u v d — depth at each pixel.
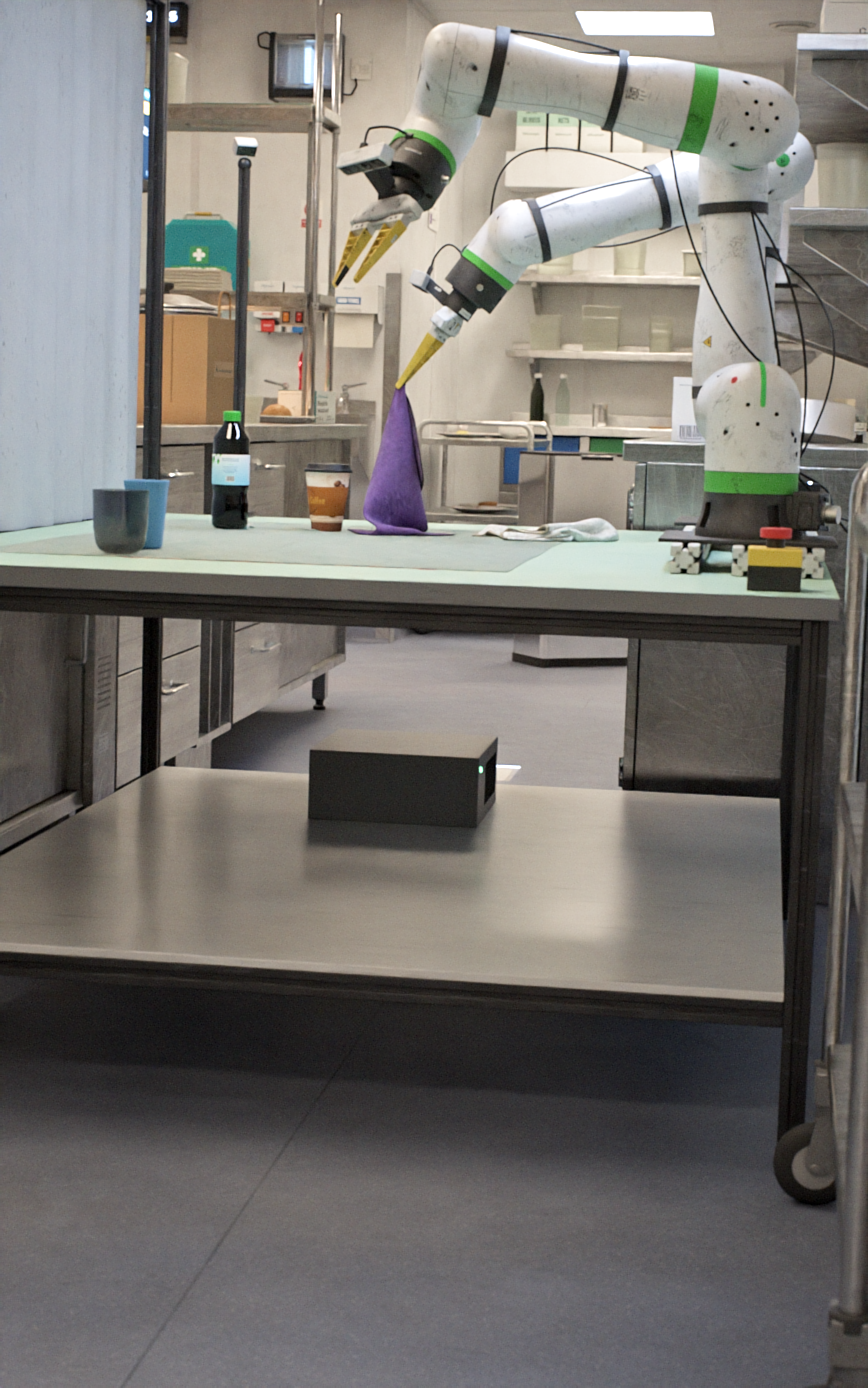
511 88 3.345
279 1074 3.386
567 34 10.423
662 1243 2.739
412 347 10.002
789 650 4.488
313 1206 2.829
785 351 12.556
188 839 3.938
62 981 3.891
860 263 4.691
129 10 4.463
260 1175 2.938
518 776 6.252
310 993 3.091
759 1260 2.693
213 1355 2.376
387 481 4.096
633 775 4.741
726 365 3.564
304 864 3.752
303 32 9.532
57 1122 3.129
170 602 3.066
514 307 11.388
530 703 7.849
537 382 11.324
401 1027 3.665
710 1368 2.381
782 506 3.407
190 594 3.060
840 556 4.630
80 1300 2.511
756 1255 2.709
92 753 4.676
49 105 4.001
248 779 4.593
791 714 4.508
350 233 3.421
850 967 4.163
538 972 3.071
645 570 3.363
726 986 3.026
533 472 8.990
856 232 4.686
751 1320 2.512
